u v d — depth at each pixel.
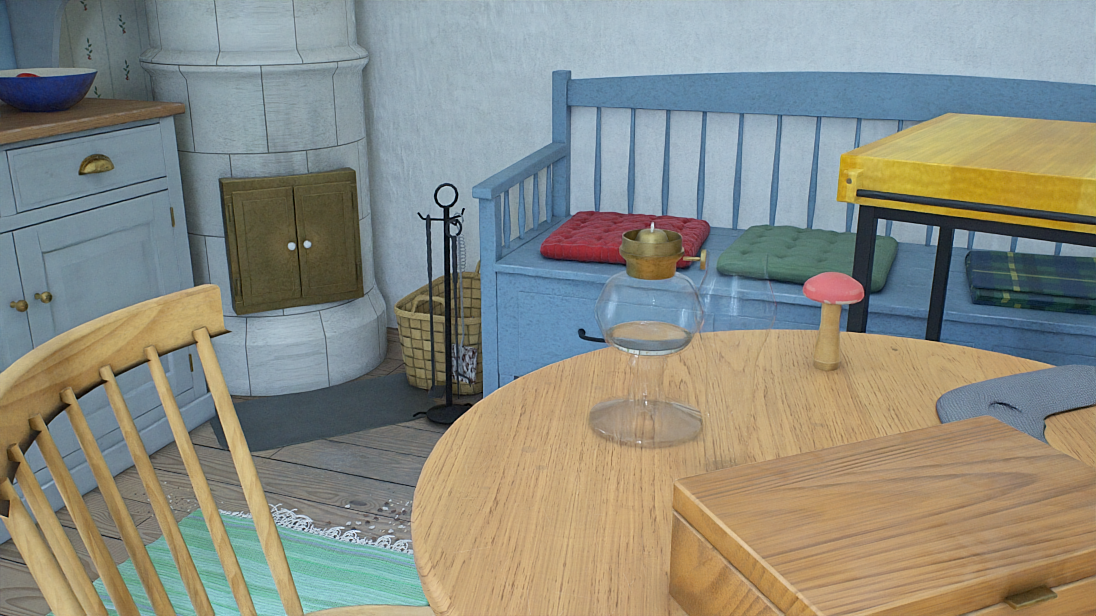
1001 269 2.328
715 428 0.948
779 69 2.717
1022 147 1.547
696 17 2.755
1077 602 0.594
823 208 2.788
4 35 2.487
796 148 2.764
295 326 2.846
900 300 2.222
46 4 2.438
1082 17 2.426
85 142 2.214
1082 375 1.051
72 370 0.913
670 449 0.905
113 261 2.335
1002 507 0.628
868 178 1.479
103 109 2.328
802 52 2.682
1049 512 0.623
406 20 3.072
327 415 2.736
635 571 0.718
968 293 2.271
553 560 0.732
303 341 2.850
